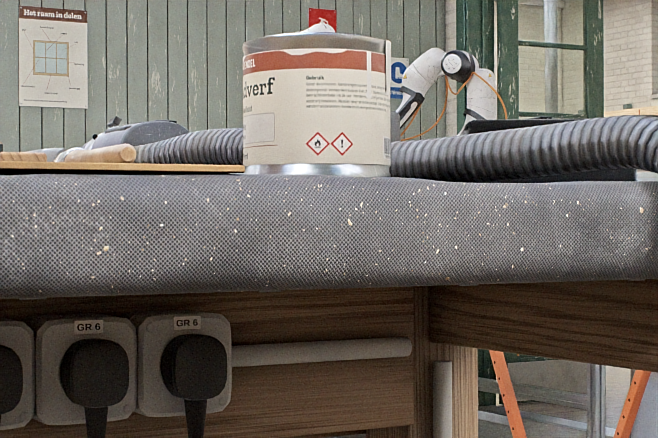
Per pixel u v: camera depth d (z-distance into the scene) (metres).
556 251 0.651
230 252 0.564
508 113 6.412
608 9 13.725
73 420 0.867
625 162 0.706
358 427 1.031
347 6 6.256
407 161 0.796
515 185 0.644
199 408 0.887
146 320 0.894
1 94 5.447
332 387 1.020
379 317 1.041
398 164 0.801
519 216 0.640
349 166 0.645
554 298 0.934
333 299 1.021
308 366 1.010
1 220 0.516
